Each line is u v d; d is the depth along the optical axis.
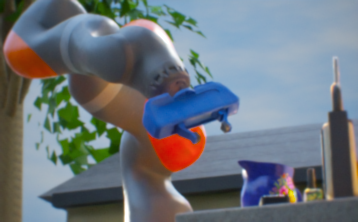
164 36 2.029
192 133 1.875
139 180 2.466
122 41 1.971
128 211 2.436
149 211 2.389
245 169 1.755
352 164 1.698
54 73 2.254
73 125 10.283
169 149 2.427
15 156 6.946
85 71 2.131
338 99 1.724
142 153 2.462
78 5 2.350
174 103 1.925
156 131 1.872
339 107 1.719
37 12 2.302
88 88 2.369
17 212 6.842
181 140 2.420
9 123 7.002
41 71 2.258
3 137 6.965
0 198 6.821
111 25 2.151
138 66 1.973
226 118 1.920
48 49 2.204
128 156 2.496
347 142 1.697
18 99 7.006
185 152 2.436
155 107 1.903
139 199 2.420
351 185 1.672
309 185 1.882
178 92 1.932
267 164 1.749
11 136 6.976
